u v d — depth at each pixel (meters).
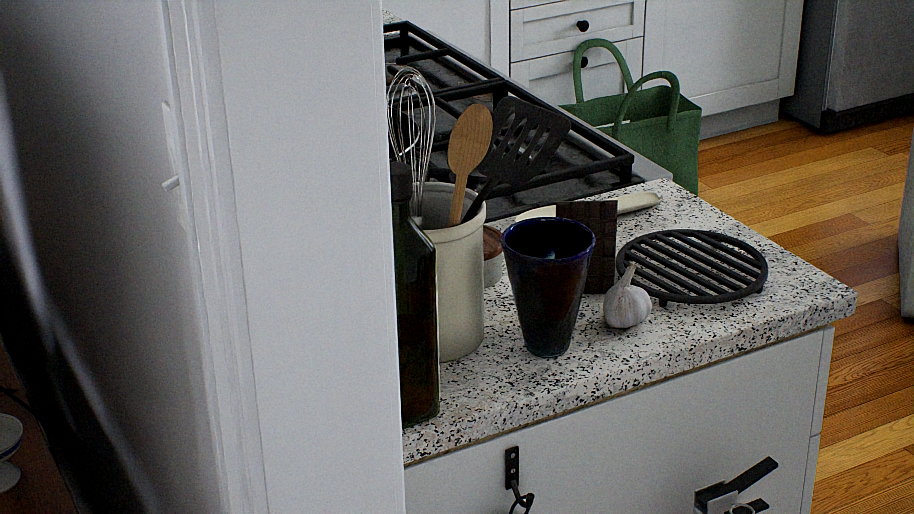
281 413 1.121
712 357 1.472
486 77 2.153
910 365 3.088
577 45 3.835
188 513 1.502
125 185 1.380
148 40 1.146
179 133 1.030
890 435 2.845
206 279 1.084
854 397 2.975
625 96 3.572
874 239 3.656
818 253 3.590
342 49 1.007
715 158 4.167
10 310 2.704
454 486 1.365
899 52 4.223
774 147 4.235
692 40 4.043
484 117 1.293
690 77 4.100
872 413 2.919
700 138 4.299
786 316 1.504
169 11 0.981
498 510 1.410
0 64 1.988
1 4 1.839
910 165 3.483
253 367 1.090
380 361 1.148
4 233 2.471
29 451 1.833
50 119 1.702
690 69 4.086
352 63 1.016
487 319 1.506
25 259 2.282
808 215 3.796
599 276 1.543
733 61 4.157
